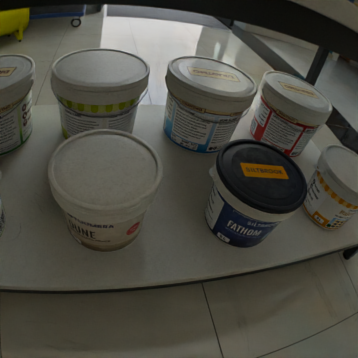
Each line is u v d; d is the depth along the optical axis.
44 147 0.834
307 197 0.851
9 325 0.572
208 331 0.695
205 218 0.755
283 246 0.750
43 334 0.588
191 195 0.818
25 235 0.614
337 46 0.258
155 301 0.734
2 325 0.565
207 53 2.158
